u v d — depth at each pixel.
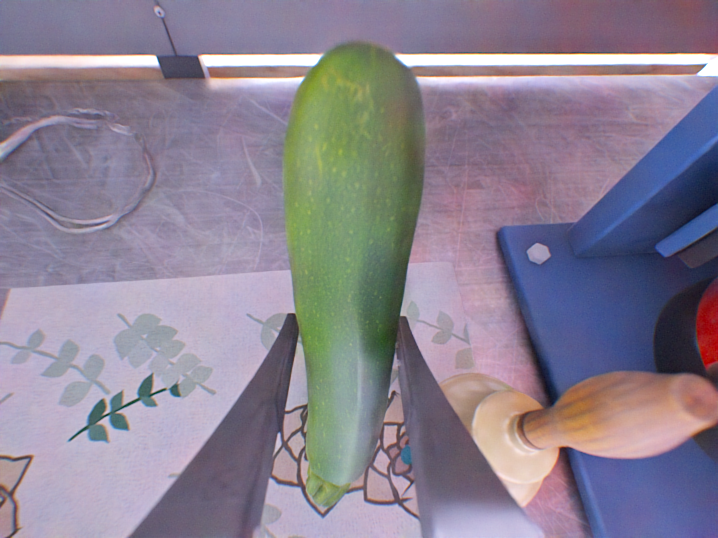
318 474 0.174
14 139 0.318
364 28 0.350
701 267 0.295
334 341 0.142
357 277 0.128
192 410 0.234
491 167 0.345
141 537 0.088
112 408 0.232
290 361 0.150
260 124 0.350
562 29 0.370
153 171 0.313
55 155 0.318
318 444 0.168
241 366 0.248
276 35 0.347
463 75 0.425
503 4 0.343
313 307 0.138
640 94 0.407
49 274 0.270
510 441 0.179
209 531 0.090
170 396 0.237
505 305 0.282
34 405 0.230
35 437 0.222
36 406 0.230
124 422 0.229
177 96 0.360
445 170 0.339
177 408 0.234
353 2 0.329
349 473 0.169
